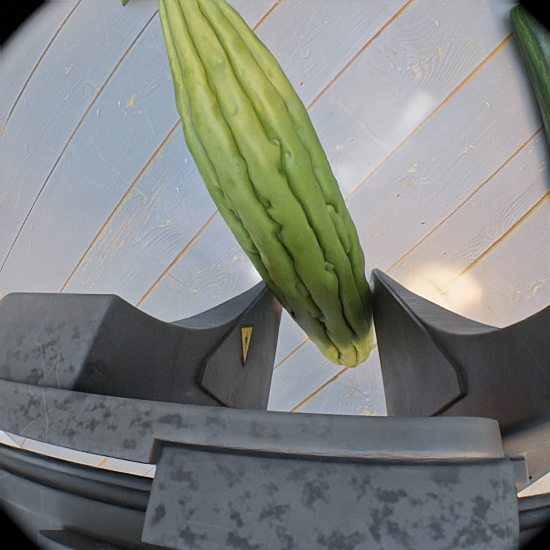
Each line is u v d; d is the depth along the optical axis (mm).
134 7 226
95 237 292
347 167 252
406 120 236
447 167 244
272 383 323
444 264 271
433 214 256
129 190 275
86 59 242
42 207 288
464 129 233
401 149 243
